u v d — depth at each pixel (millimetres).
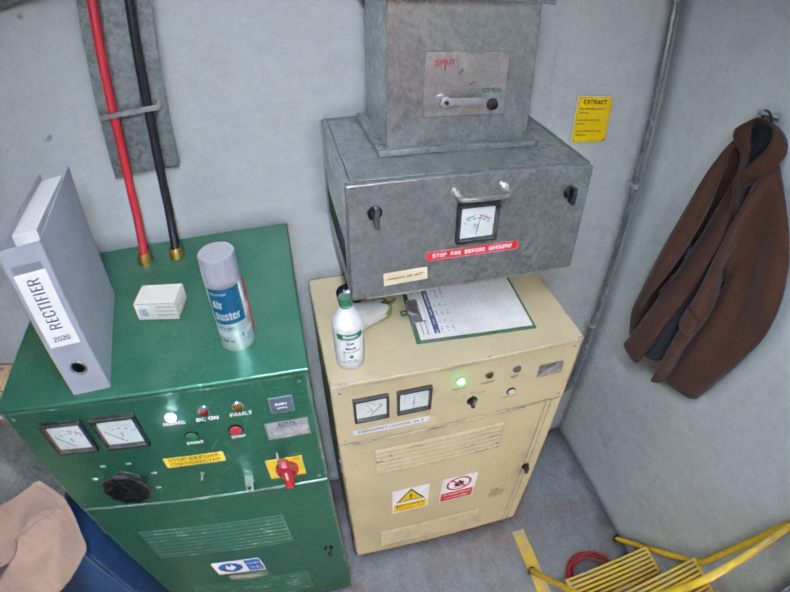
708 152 1180
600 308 1782
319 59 1028
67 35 821
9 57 796
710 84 1112
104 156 1012
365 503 1471
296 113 1092
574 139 1324
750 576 1110
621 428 1784
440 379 1174
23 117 887
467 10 815
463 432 1346
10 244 628
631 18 1128
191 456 938
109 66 879
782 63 871
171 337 907
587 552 1772
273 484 1070
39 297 649
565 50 1152
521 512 1952
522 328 1241
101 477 916
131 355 864
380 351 1177
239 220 1220
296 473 1028
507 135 999
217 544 1194
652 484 1606
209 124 1048
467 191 917
